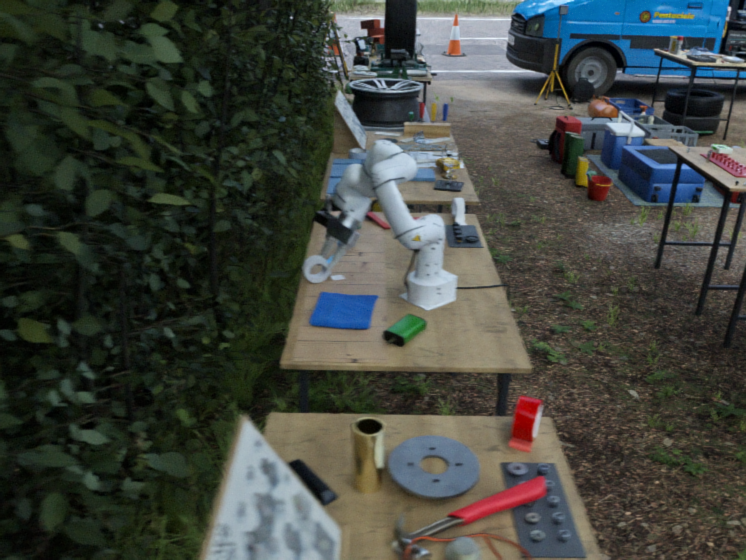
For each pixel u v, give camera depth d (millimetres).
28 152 1320
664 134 6786
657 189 5307
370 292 2206
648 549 2224
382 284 2260
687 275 4173
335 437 1547
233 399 2941
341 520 1320
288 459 1477
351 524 1311
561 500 1372
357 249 2523
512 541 1268
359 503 1362
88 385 1833
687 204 5381
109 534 1928
